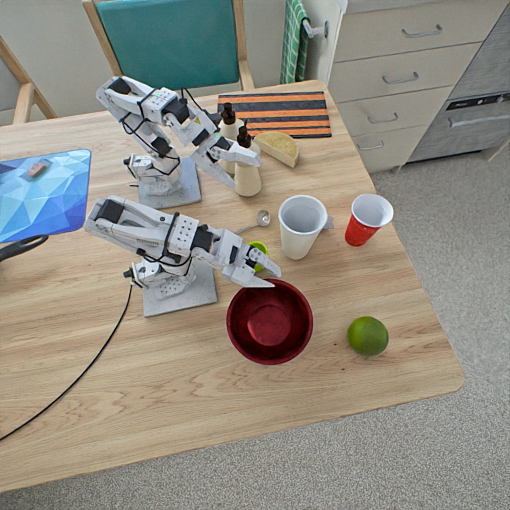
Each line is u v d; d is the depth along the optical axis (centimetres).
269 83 157.1
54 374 50.6
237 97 82.6
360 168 69.9
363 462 105.3
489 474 102.6
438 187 160.5
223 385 49.0
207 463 106.5
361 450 106.9
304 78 125.9
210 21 95.1
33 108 145.2
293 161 68.3
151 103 43.0
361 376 49.0
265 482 103.5
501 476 102.3
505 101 128.7
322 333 52.5
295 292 50.7
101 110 153.0
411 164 168.7
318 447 107.7
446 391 47.6
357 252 59.7
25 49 122.2
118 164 72.8
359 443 107.9
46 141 77.4
